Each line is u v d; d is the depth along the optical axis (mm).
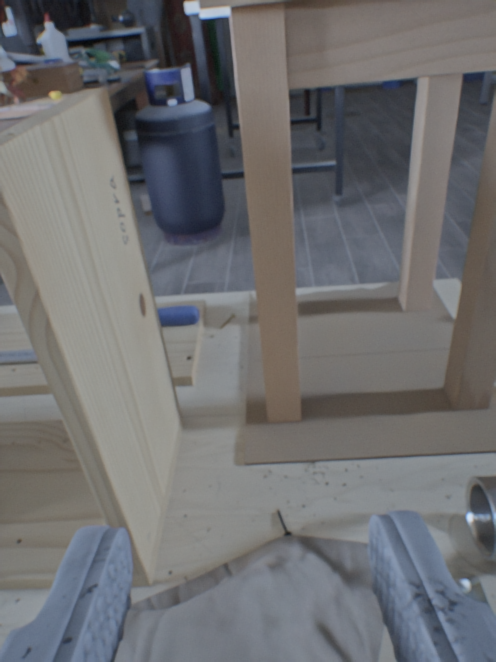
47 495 505
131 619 320
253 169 415
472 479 436
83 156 336
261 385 642
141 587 434
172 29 4995
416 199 658
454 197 2550
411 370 641
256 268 468
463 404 568
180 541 469
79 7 5170
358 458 530
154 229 2538
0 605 432
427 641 82
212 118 2112
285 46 365
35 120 288
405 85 5509
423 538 103
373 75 385
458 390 557
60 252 293
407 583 93
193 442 574
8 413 645
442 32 370
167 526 483
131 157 3281
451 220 2313
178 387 659
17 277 261
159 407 494
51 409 644
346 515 477
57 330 283
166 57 5448
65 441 572
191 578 437
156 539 457
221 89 5504
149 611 327
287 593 354
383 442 544
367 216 2438
